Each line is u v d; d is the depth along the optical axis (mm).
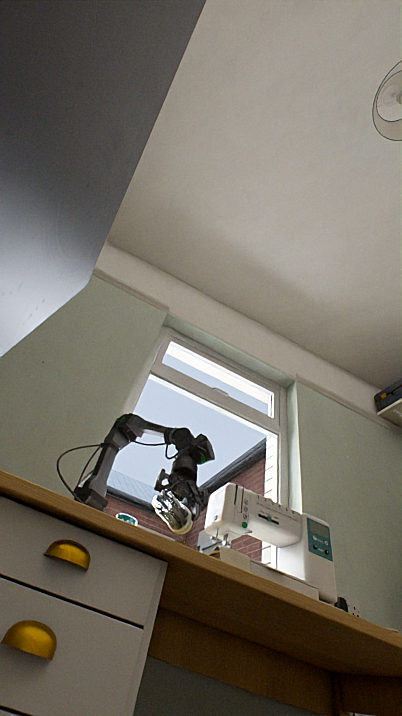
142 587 566
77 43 141
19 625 463
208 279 2281
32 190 179
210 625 985
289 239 1972
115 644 503
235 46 1456
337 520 1558
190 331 2079
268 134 1644
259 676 968
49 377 1383
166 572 679
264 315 2376
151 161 1851
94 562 559
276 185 1791
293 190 1789
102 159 231
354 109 1508
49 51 130
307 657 978
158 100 253
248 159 1738
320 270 2057
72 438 1257
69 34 134
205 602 788
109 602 533
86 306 1753
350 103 1497
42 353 1444
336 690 1013
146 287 2100
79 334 1607
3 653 447
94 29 145
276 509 1006
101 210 292
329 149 1629
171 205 1993
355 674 996
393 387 2275
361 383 2517
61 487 1129
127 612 535
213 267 2211
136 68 196
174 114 1677
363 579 1413
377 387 2588
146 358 1835
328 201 1786
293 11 1346
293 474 1697
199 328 2064
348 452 1918
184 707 905
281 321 2377
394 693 876
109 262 2101
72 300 1736
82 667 472
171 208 2006
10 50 115
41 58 129
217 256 2151
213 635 984
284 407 2082
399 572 1520
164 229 2107
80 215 258
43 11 117
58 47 133
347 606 1237
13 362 1355
